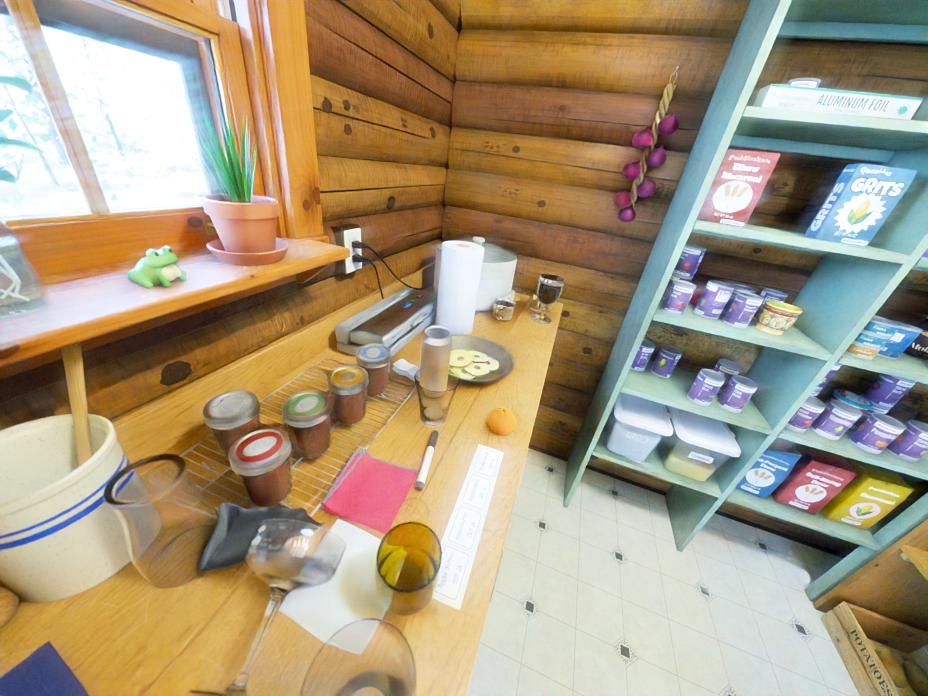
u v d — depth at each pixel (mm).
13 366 373
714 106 947
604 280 1342
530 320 1222
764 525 1566
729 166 873
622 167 1156
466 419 705
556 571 1291
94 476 345
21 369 380
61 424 385
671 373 1282
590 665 1049
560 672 1025
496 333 1091
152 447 523
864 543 1119
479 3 1101
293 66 594
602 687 1006
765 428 1073
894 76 860
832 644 1176
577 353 1512
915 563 1007
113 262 471
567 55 1075
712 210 925
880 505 1097
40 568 332
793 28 871
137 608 364
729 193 895
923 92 856
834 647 1168
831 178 990
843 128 755
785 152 999
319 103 696
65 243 421
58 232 412
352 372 615
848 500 1126
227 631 357
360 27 754
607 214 1231
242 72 564
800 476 1156
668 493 1640
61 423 385
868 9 770
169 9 453
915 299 1036
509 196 1326
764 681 1062
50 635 336
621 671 1045
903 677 1067
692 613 1215
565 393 1635
